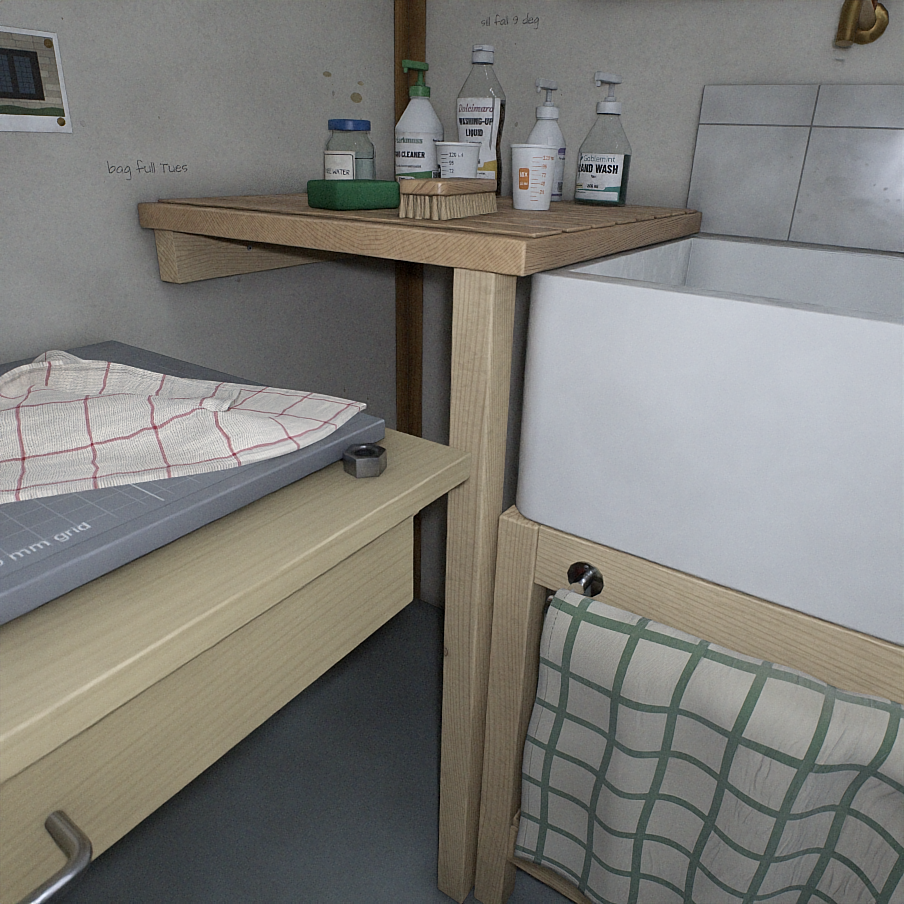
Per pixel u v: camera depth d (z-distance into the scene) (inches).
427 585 61.84
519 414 49.88
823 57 32.50
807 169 34.26
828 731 18.60
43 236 28.91
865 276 32.05
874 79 31.65
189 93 32.89
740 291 35.53
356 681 52.93
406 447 22.39
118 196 31.26
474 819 35.06
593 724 23.86
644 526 23.67
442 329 51.30
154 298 34.21
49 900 11.05
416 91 40.38
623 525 24.15
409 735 48.12
